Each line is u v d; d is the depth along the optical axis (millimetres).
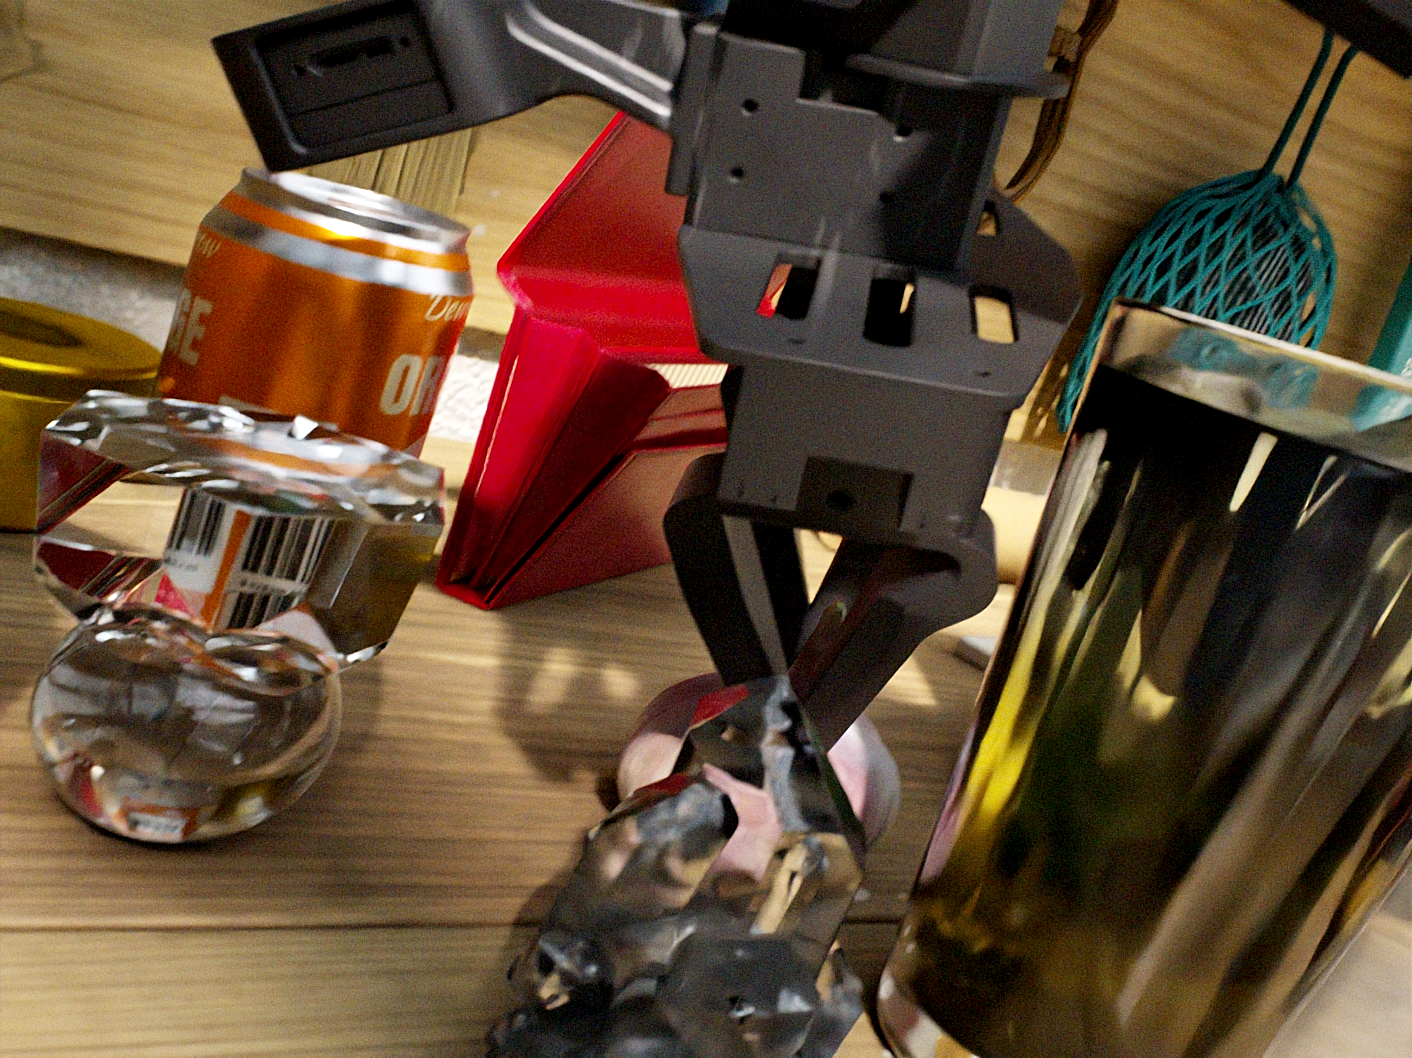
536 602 444
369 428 356
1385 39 167
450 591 426
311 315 339
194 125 531
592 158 392
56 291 552
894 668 257
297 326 340
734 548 249
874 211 243
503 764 331
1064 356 750
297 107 240
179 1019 217
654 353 435
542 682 384
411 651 379
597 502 408
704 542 244
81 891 240
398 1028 230
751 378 195
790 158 241
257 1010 224
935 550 238
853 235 245
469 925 267
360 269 339
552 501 418
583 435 414
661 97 244
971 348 208
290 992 231
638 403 407
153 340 574
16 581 350
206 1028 217
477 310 606
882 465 199
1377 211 801
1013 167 689
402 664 369
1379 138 779
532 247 410
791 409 197
